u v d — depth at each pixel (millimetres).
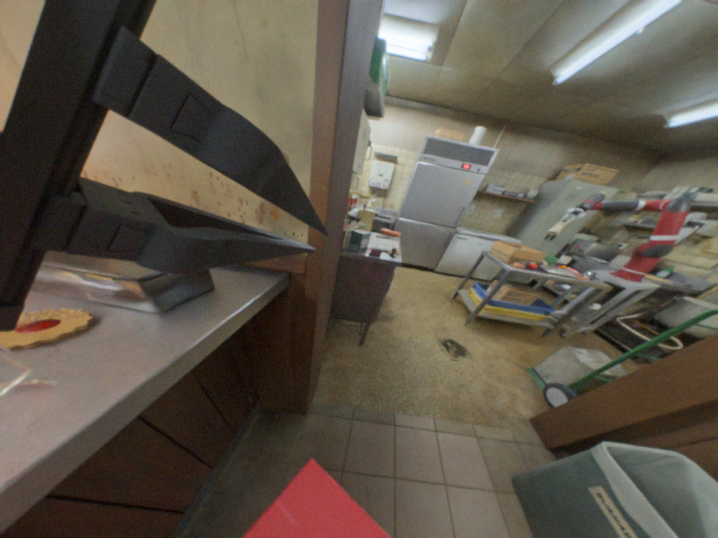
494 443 923
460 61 1499
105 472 295
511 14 1078
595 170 2230
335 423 884
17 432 131
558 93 1651
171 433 401
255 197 320
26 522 225
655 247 1377
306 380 674
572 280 1409
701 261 1895
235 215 342
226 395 567
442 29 1253
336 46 204
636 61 1218
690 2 878
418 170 2136
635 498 473
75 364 176
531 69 1445
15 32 225
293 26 208
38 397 150
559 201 2372
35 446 127
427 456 831
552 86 1581
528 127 2319
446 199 2295
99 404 152
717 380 565
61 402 150
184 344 213
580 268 2437
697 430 589
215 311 268
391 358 1289
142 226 60
